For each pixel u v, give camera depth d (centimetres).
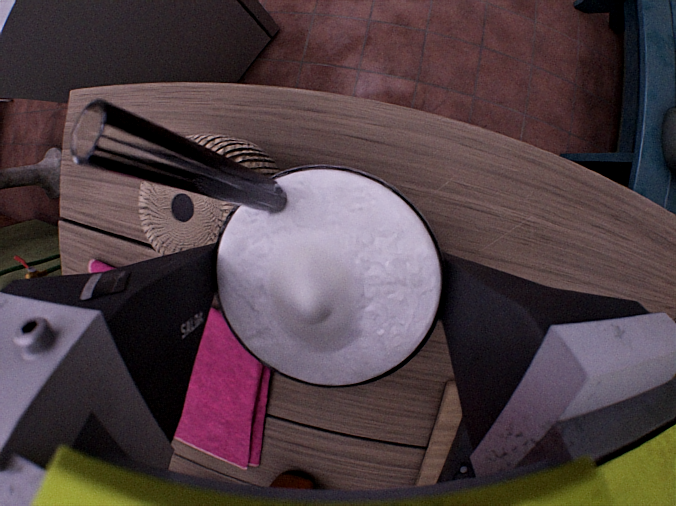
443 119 17.8
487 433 5.3
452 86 90.6
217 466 29.4
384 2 84.9
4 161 122.8
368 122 18.5
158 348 5.4
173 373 5.9
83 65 40.2
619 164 61.6
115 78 50.6
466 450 21.4
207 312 8.2
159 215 14.0
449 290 8.2
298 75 95.8
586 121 85.3
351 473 26.7
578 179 17.4
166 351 5.7
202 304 7.9
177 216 14.0
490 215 19.0
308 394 24.4
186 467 30.6
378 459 25.7
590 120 84.9
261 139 19.6
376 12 86.4
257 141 19.6
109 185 21.9
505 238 19.2
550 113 87.3
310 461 26.8
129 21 41.9
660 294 18.1
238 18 69.6
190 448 29.2
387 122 18.4
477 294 6.5
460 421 22.3
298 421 25.4
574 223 18.2
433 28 85.6
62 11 27.0
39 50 28.5
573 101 84.3
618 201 17.1
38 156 117.6
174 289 6.2
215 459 29.0
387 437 24.8
